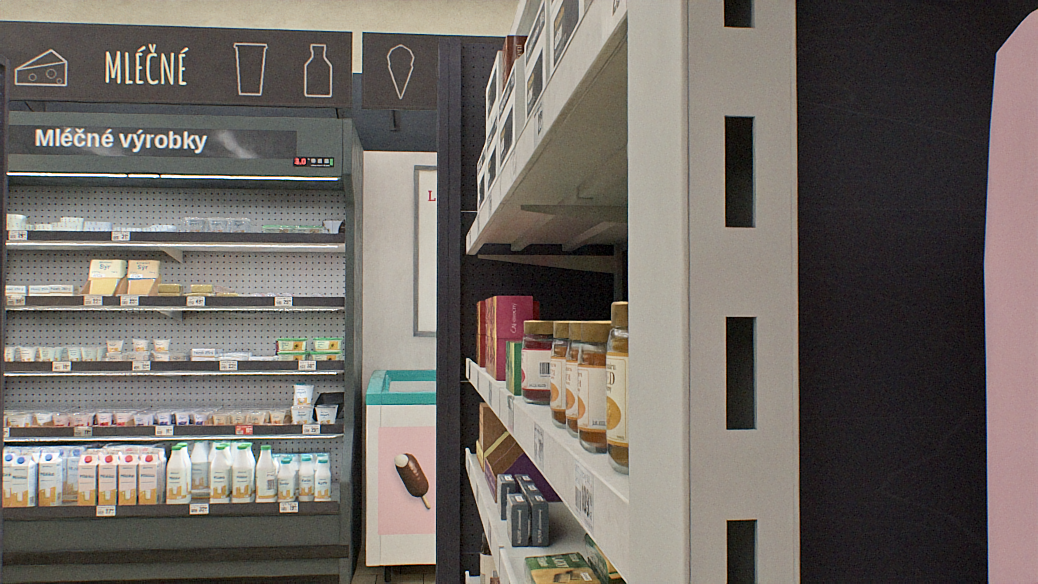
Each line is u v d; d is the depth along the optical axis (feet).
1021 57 0.533
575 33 2.148
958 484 0.817
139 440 14.367
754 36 0.757
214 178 13.533
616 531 1.676
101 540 12.148
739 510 0.745
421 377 14.933
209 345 14.516
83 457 12.635
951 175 0.824
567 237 6.961
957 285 0.822
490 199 4.819
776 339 0.752
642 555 0.874
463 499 7.553
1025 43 0.530
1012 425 0.537
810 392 0.805
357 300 13.878
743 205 0.868
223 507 12.288
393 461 12.988
